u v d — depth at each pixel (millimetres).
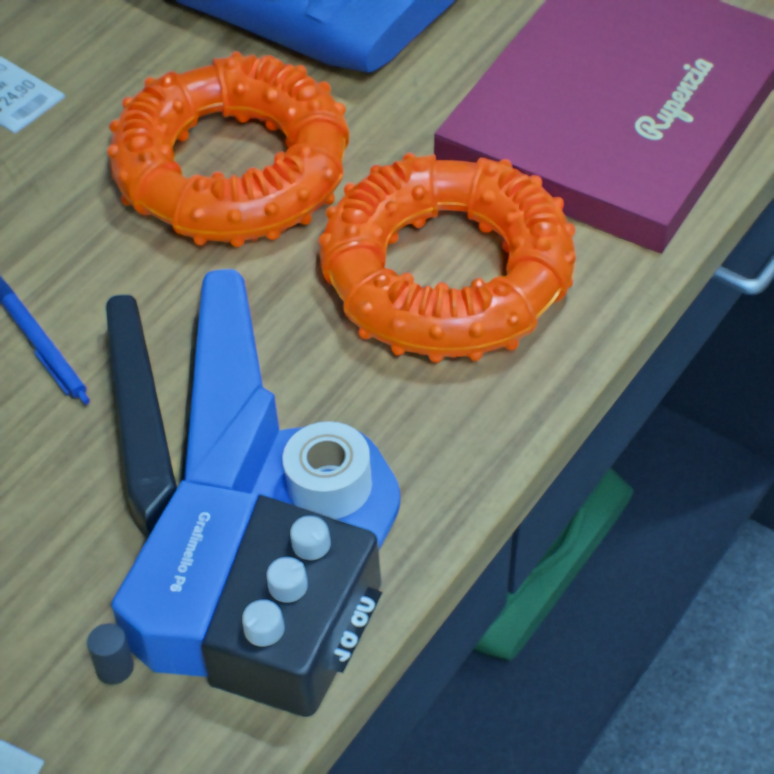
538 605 1718
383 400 954
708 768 1786
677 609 1770
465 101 1074
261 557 836
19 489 918
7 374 969
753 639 1884
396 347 956
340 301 1002
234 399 909
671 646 1879
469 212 1015
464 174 1013
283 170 1005
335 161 1027
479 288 942
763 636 1886
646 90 1079
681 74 1089
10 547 894
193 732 825
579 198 1027
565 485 1064
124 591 829
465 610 1000
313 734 824
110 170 1074
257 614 800
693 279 1020
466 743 1676
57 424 946
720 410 1885
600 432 1078
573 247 986
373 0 1096
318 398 956
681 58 1098
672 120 1061
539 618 1729
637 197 1019
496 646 1697
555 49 1105
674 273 1013
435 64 1135
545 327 987
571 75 1089
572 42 1109
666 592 1783
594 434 1067
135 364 932
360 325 961
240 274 1016
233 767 813
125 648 821
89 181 1068
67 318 995
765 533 1973
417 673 975
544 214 977
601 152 1044
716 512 1847
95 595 875
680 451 1900
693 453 1898
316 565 831
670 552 1815
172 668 837
